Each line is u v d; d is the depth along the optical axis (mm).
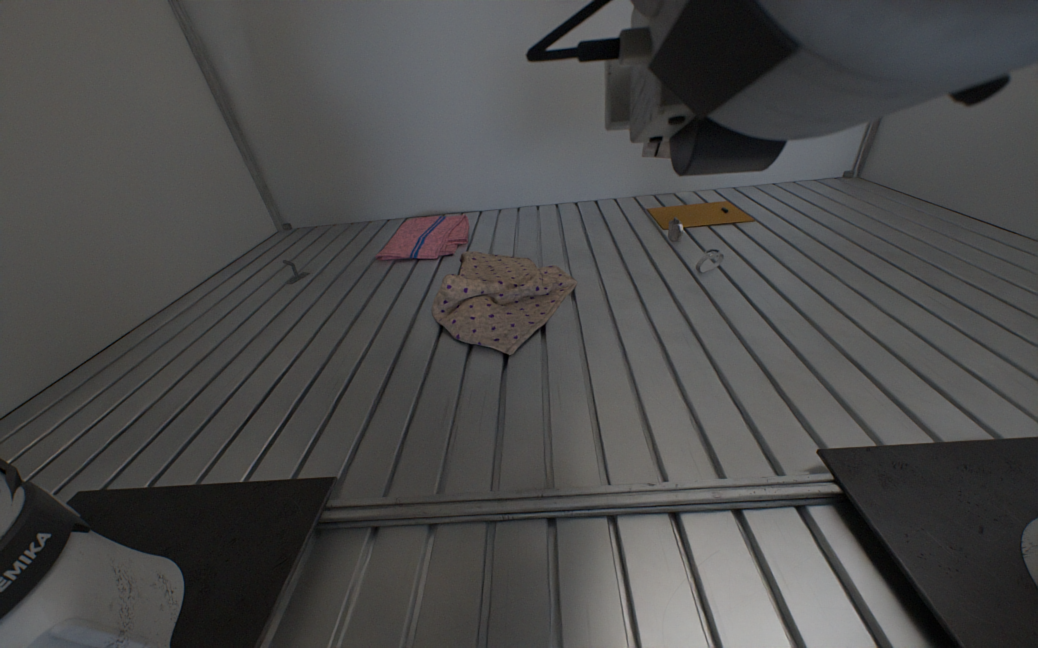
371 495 421
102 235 744
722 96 95
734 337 584
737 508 378
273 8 939
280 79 1020
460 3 933
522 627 310
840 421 443
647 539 356
